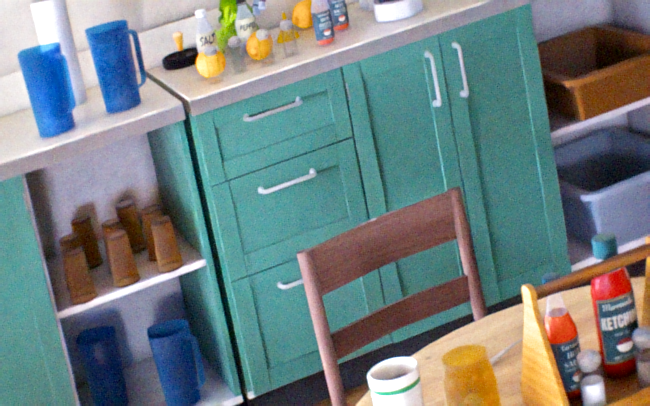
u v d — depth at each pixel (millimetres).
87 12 4738
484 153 4633
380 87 4484
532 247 4742
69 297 4405
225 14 4718
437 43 4513
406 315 3255
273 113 4338
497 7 4534
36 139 4276
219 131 4344
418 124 4545
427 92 4537
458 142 4590
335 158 4467
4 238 4192
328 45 4479
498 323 2795
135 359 4944
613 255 2416
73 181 4779
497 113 4625
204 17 4540
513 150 4664
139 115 4242
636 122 5342
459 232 3269
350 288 4561
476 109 4599
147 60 4780
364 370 4693
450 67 4540
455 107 4567
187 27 4804
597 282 2427
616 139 5283
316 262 3144
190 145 4413
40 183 4745
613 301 2425
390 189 4550
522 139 4668
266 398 4600
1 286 4212
